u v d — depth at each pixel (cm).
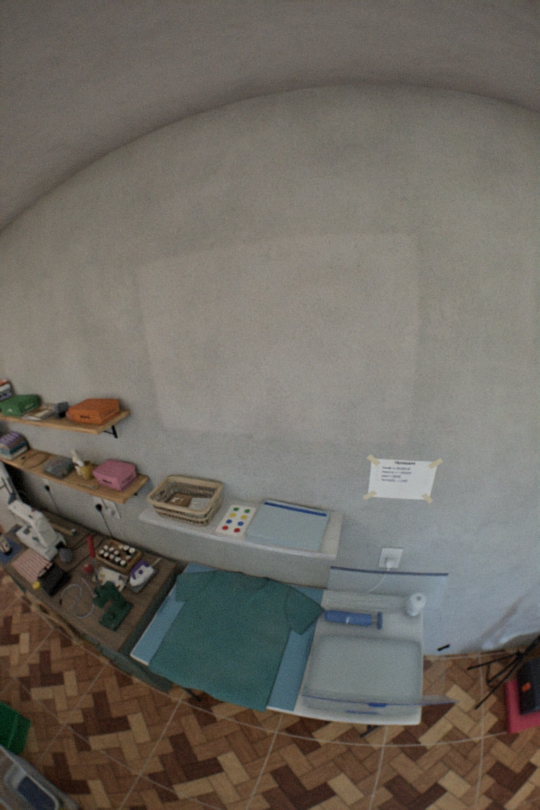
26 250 93.2
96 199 76.6
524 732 55.0
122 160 68.5
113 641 91.5
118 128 54.5
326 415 87.2
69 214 81.3
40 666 114.2
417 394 76.8
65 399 119.7
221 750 87.8
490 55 17.1
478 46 16.0
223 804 54.9
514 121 34.7
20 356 120.3
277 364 85.0
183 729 98.2
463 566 95.9
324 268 70.6
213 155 63.4
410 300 67.7
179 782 65.1
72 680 112.9
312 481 98.1
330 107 50.0
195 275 80.4
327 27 23.0
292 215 66.7
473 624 109.5
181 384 97.0
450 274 61.7
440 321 67.4
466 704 90.8
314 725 101.7
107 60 24.0
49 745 61.6
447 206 54.5
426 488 87.0
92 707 99.0
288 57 34.7
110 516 147.6
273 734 98.0
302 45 30.0
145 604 111.8
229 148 61.6
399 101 44.0
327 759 80.8
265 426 94.5
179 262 79.9
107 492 109.4
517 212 48.1
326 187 61.2
